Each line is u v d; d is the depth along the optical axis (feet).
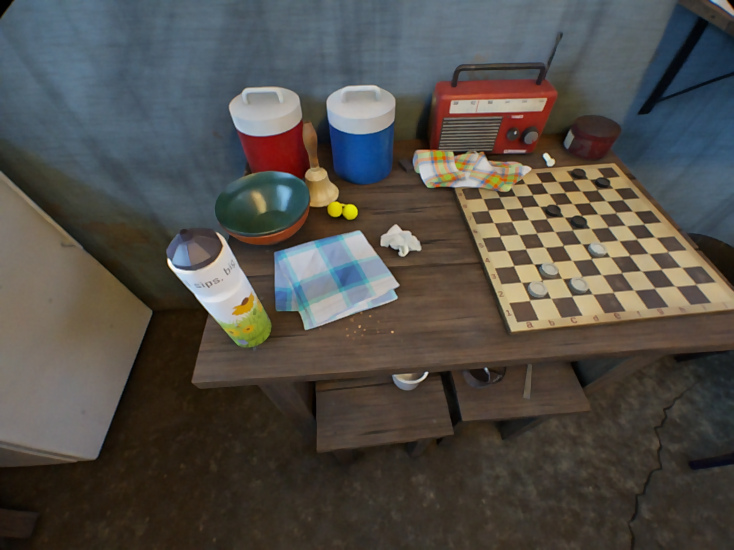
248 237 1.770
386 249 1.998
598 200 2.190
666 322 1.692
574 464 3.438
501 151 2.515
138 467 3.452
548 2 2.072
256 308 1.475
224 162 2.808
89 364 3.343
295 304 1.748
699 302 1.713
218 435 3.627
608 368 2.292
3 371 2.551
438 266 1.943
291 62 2.234
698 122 2.832
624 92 2.569
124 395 3.895
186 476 3.399
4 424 2.530
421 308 1.752
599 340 1.634
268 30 2.082
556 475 3.380
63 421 3.028
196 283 1.155
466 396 2.443
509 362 1.613
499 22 2.137
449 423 2.332
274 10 2.004
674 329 1.668
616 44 2.292
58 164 2.718
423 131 2.714
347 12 2.038
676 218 3.813
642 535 3.092
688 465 3.429
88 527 3.159
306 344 1.634
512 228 2.040
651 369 4.038
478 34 2.182
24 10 1.894
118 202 3.062
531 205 2.165
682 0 2.062
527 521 3.158
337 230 2.095
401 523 3.154
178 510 3.231
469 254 1.970
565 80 2.461
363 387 2.490
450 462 3.456
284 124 2.031
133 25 2.015
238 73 2.264
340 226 2.116
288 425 3.685
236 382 1.562
